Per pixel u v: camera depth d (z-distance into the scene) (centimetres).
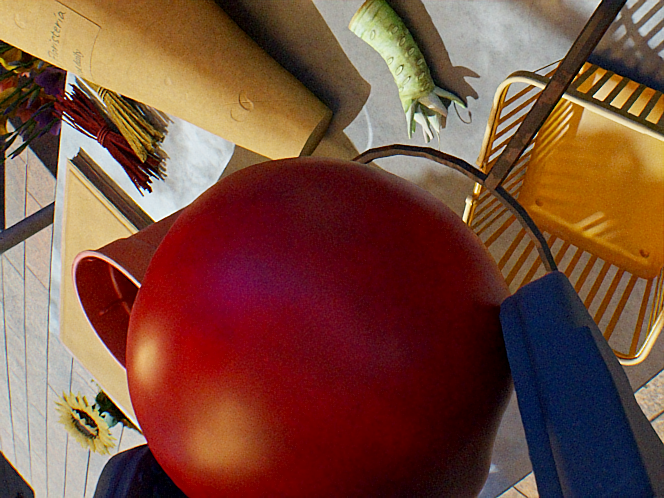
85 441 122.9
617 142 47.6
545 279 10.9
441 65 53.5
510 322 10.4
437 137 55.9
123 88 58.0
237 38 58.8
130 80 57.0
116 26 55.7
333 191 11.6
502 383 11.0
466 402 10.3
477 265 11.8
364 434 9.5
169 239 11.6
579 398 8.6
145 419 10.3
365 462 9.4
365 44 56.7
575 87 41.5
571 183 50.5
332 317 9.9
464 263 11.5
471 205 45.1
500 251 56.3
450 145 55.5
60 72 100.7
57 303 110.2
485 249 12.7
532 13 48.3
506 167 31.6
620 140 47.5
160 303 10.5
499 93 41.6
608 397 8.4
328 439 9.4
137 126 73.9
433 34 53.0
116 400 107.0
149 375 10.2
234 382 9.5
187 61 56.0
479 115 53.2
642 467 7.4
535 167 51.3
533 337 9.8
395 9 54.1
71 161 86.4
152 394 10.1
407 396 9.8
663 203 47.2
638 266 49.4
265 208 11.1
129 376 10.8
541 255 32.2
